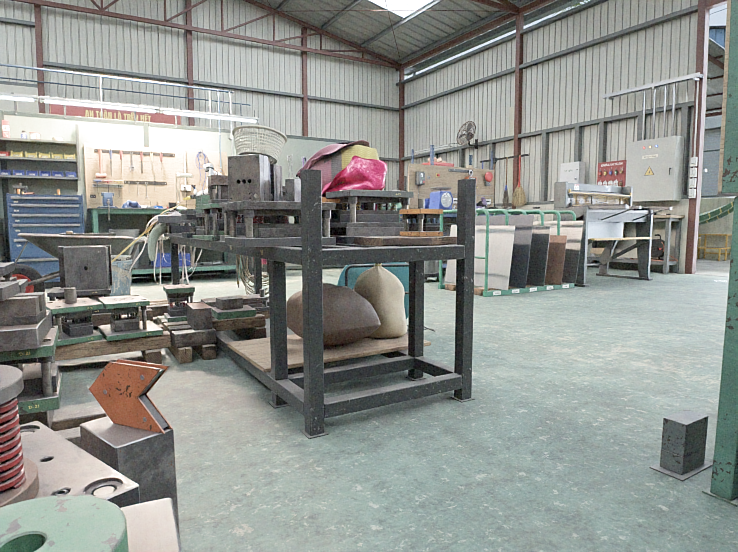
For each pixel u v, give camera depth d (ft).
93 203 19.350
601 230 19.328
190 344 8.036
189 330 8.185
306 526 3.599
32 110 28.116
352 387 6.724
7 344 3.709
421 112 38.609
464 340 6.102
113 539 0.881
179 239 10.742
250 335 9.238
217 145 21.667
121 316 8.025
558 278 16.436
